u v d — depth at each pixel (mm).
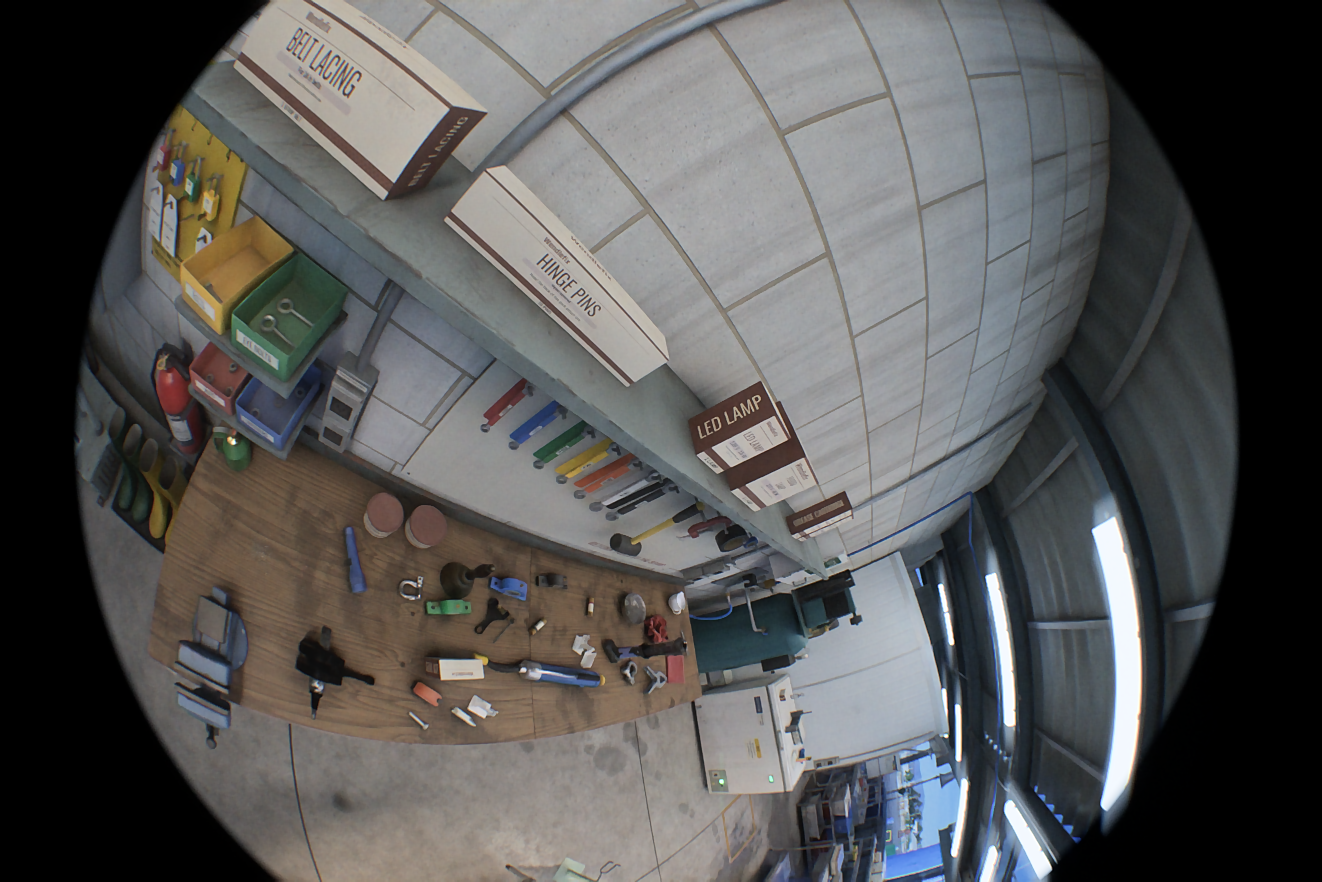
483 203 199
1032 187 223
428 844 407
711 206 358
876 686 2134
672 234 386
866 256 417
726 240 398
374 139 106
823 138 274
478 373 517
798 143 284
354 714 338
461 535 874
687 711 2423
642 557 1315
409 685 501
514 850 655
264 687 184
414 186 170
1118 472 352
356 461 610
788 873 1301
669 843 1251
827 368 614
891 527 1821
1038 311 478
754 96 237
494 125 233
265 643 244
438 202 202
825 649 2654
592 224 361
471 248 224
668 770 1810
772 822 2154
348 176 115
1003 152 199
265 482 393
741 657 2010
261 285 178
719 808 1843
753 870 1368
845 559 1567
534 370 247
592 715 884
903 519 1740
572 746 1424
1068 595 664
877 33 125
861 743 1865
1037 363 662
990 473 1538
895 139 254
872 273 442
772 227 384
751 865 1422
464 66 159
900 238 385
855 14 110
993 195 276
